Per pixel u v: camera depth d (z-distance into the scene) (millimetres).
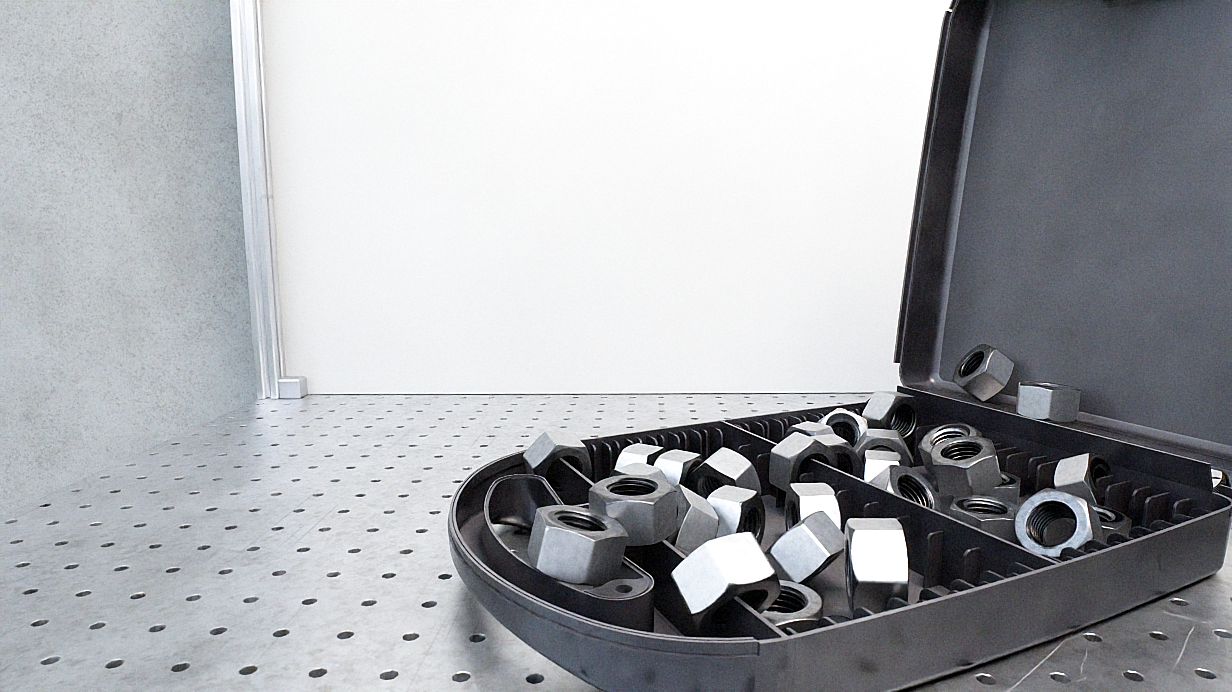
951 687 243
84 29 764
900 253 656
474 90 651
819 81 638
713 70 641
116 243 796
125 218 792
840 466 423
